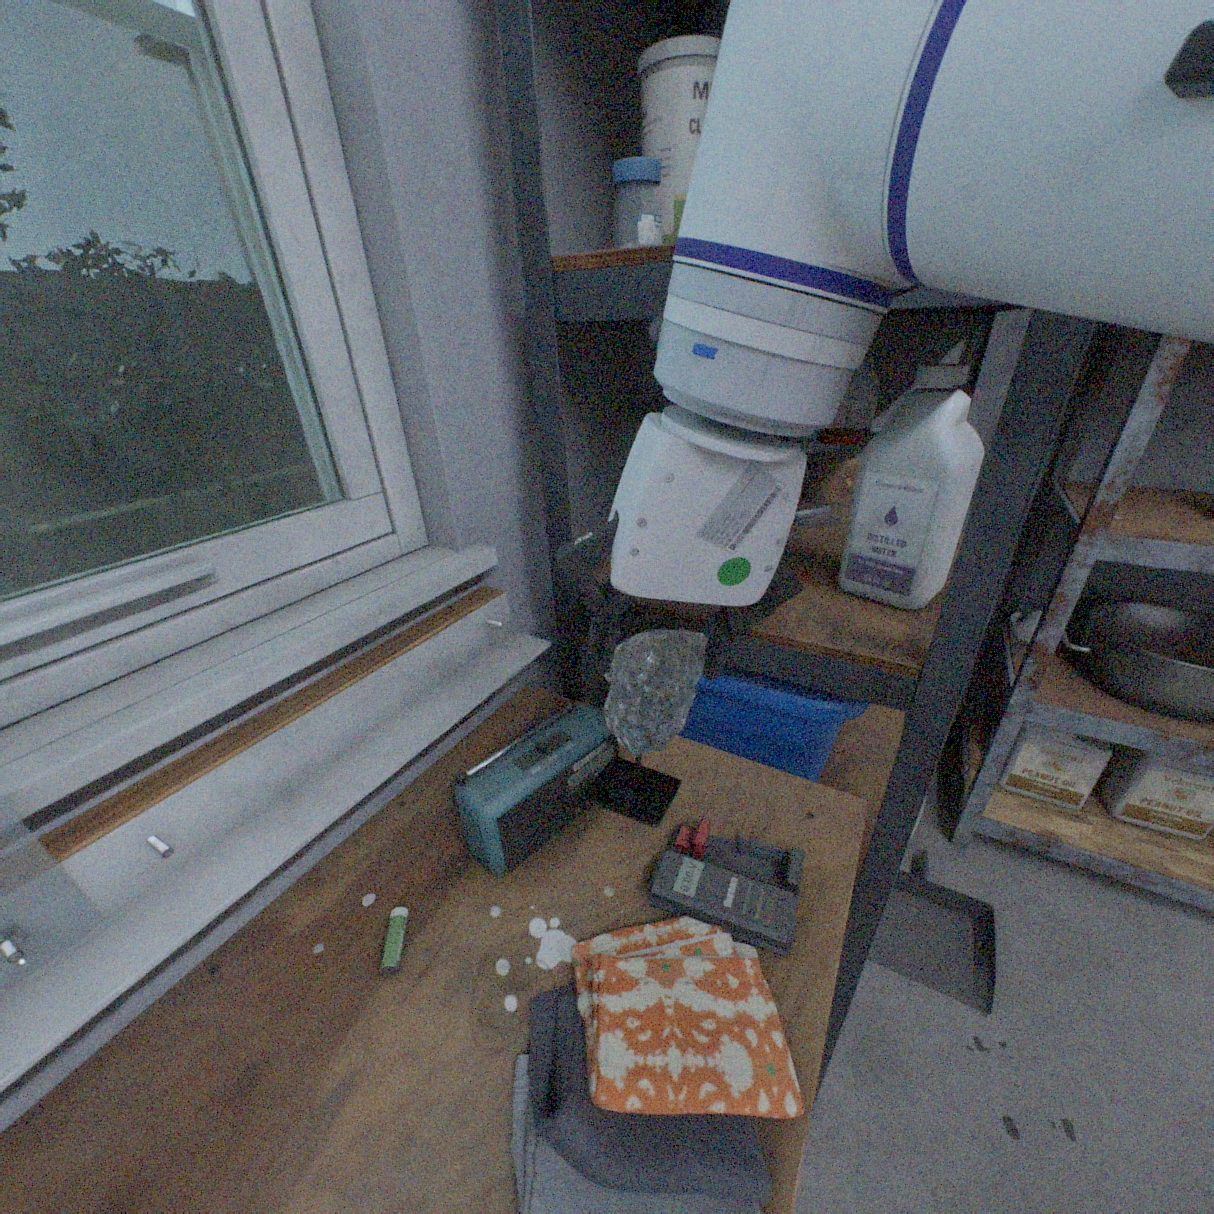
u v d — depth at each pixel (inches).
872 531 22.67
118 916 13.26
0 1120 13.45
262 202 16.01
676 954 16.19
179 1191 12.37
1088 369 48.17
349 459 19.85
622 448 33.78
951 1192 33.96
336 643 17.58
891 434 21.03
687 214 8.65
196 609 16.51
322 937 17.51
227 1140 13.14
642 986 15.14
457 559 22.30
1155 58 4.51
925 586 22.31
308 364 18.18
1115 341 46.29
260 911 18.37
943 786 63.36
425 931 17.59
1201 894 46.37
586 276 19.13
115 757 12.95
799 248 7.64
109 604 14.02
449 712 20.02
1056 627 42.76
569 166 24.03
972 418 53.90
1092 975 44.84
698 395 9.23
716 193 7.94
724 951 16.21
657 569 11.73
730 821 21.14
